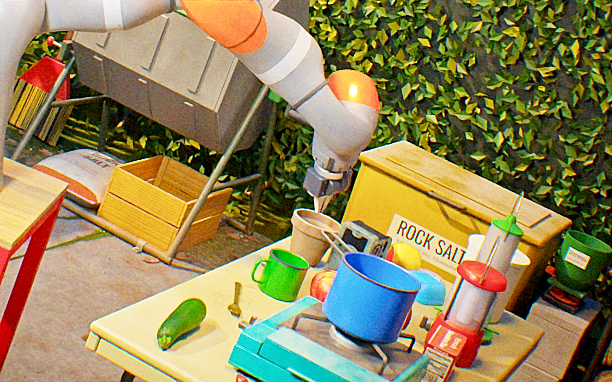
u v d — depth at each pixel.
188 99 5.170
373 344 2.691
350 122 3.098
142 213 5.258
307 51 3.085
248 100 5.328
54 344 4.205
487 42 5.624
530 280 5.080
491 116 5.619
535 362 4.890
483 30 5.537
